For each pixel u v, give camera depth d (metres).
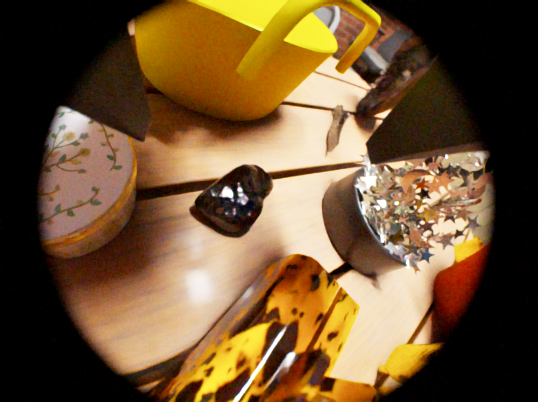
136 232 0.088
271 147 0.154
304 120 0.194
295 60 0.102
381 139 0.068
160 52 0.098
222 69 0.100
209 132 0.133
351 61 0.139
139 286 0.079
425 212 0.108
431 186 0.110
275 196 0.134
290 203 0.138
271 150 0.153
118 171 0.068
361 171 0.150
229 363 0.052
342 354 0.105
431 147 0.050
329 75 0.292
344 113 0.215
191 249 0.096
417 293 0.160
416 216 0.116
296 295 0.068
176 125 0.123
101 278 0.074
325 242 0.137
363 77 1.705
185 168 0.113
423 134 0.052
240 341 0.058
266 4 0.162
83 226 0.056
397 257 0.122
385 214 0.121
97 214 0.060
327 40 0.141
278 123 0.172
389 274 0.153
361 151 0.221
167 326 0.077
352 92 0.303
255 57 0.075
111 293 0.073
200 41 0.086
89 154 0.065
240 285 0.099
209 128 0.135
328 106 0.235
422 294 0.163
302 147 0.173
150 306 0.078
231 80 0.108
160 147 0.112
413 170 0.114
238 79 0.107
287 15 0.063
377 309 0.132
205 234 0.102
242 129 0.149
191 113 0.133
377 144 0.070
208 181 0.119
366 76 1.831
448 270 0.175
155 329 0.075
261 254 0.111
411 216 0.117
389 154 0.064
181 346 0.076
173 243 0.093
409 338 0.134
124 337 0.068
